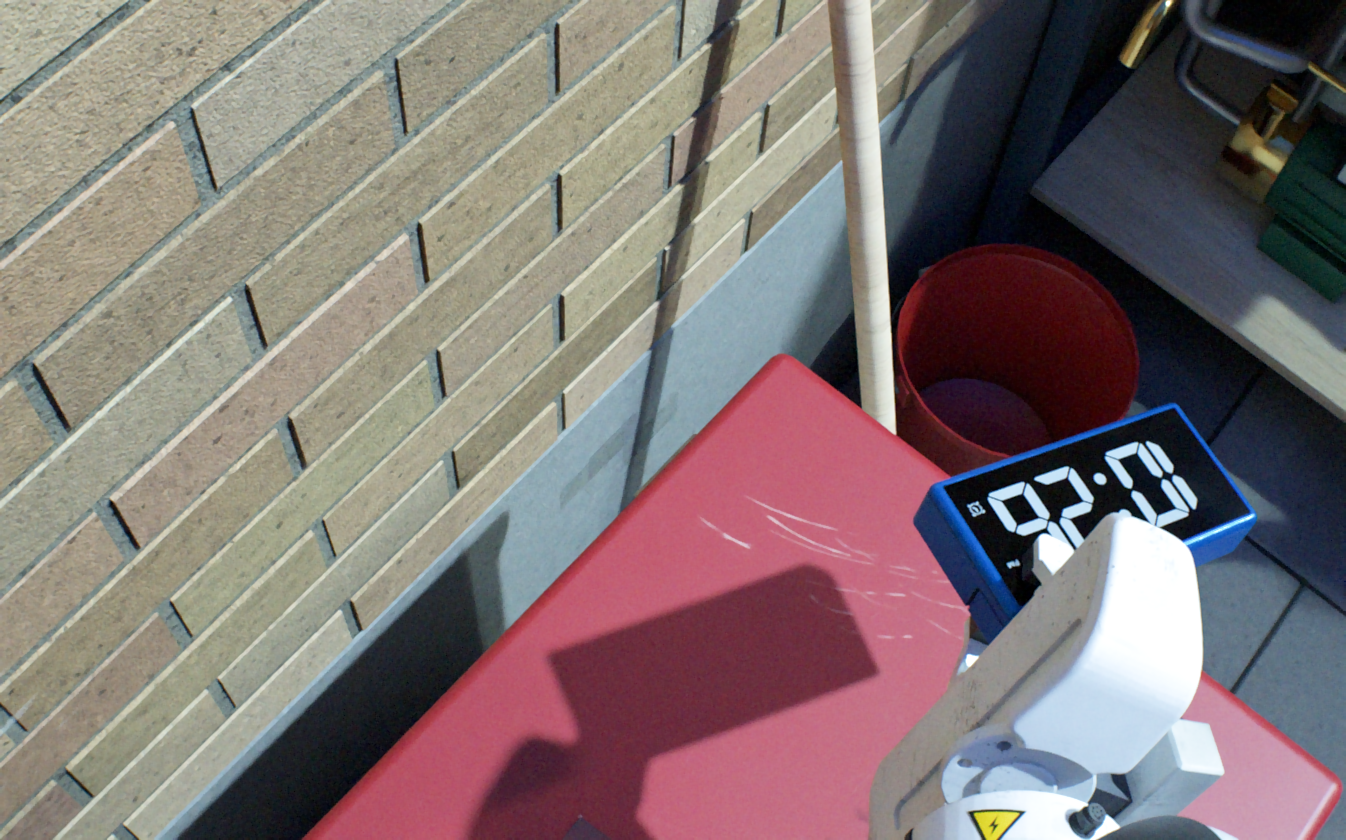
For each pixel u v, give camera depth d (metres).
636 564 0.983
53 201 0.638
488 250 0.993
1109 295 1.777
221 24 0.657
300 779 1.308
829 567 0.988
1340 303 1.881
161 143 0.673
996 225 2.010
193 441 0.846
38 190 0.626
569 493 1.412
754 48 1.131
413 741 0.924
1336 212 1.778
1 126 0.585
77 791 0.991
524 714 0.934
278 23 0.692
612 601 0.971
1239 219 1.931
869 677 0.955
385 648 1.281
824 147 1.391
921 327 1.862
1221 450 1.976
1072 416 1.904
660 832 0.905
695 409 1.563
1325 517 1.938
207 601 0.977
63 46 0.587
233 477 0.908
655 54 1.010
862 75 1.062
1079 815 0.565
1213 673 1.835
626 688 0.945
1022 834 0.563
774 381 1.047
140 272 0.720
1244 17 2.333
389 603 1.228
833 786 0.922
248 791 1.228
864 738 0.937
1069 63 1.722
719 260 1.355
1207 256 1.902
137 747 1.017
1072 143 1.972
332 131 0.774
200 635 1.004
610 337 1.262
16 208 0.621
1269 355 1.842
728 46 1.092
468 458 1.180
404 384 1.018
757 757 0.929
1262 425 1.996
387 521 1.131
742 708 0.943
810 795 0.919
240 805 1.233
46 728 0.903
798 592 0.979
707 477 1.013
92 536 0.822
